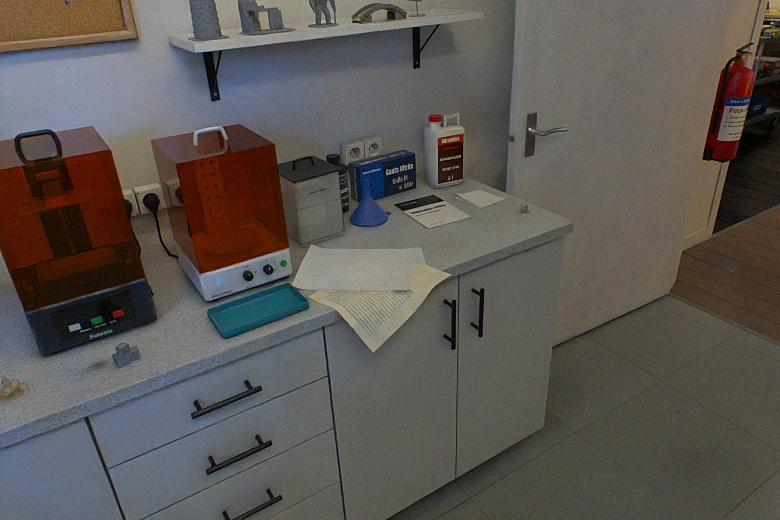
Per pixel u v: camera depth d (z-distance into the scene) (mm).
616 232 2472
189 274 1391
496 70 2073
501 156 2247
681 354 2484
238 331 1211
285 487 1440
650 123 2308
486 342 1667
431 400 1628
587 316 2604
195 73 1520
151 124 1508
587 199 2286
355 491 1595
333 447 1481
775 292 2888
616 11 1979
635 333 2632
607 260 2517
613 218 2423
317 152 1803
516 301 1672
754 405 2196
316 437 1434
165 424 1183
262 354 1250
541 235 1590
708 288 2947
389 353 1465
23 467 1053
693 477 1913
